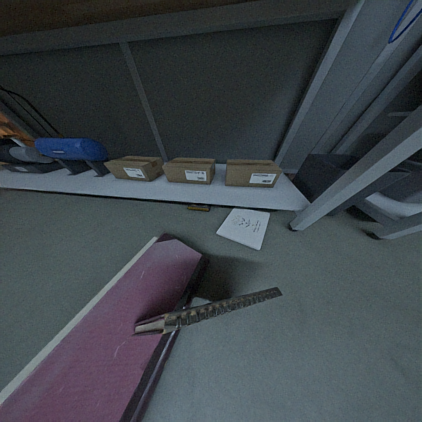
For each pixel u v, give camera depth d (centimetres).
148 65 55.2
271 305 30.6
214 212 62.1
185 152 88.2
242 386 21.3
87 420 14.8
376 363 23.1
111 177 69.3
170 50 50.7
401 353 24.1
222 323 27.9
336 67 48.2
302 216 43.7
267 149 78.0
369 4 37.6
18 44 52.0
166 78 57.8
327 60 43.9
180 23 42.1
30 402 12.7
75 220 58.1
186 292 29.5
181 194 52.2
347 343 25.2
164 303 25.1
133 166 56.8
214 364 23.2
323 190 46.5
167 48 50.4
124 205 68.1
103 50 53.5
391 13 38.3
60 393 14.0
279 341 25.6
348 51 44.9
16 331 27.2
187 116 69.4
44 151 60.7
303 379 21.8
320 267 38.3
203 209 61.7
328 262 39.7
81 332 16.3
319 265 38.9
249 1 37.2
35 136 91.0
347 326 27.3
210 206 65.5
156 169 65.5
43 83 66.5
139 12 40.5
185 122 72.1
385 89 49.1
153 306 23.5
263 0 36.8
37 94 71.4
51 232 51.8
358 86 51.1
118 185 60.4
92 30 46.1
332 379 21.8
